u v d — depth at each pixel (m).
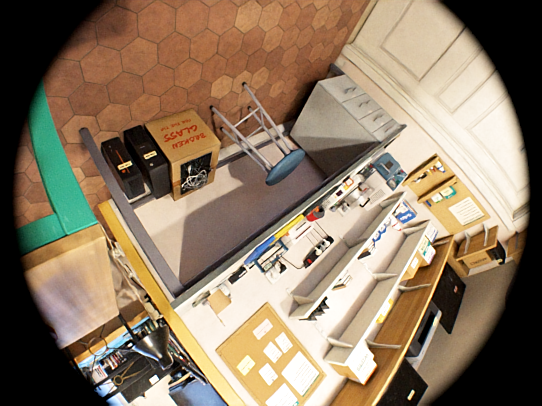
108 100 0.902
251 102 1.664
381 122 1.715
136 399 1.450
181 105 1.230
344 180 1.308
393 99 1.801
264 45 1.278
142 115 1.098
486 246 1.516
